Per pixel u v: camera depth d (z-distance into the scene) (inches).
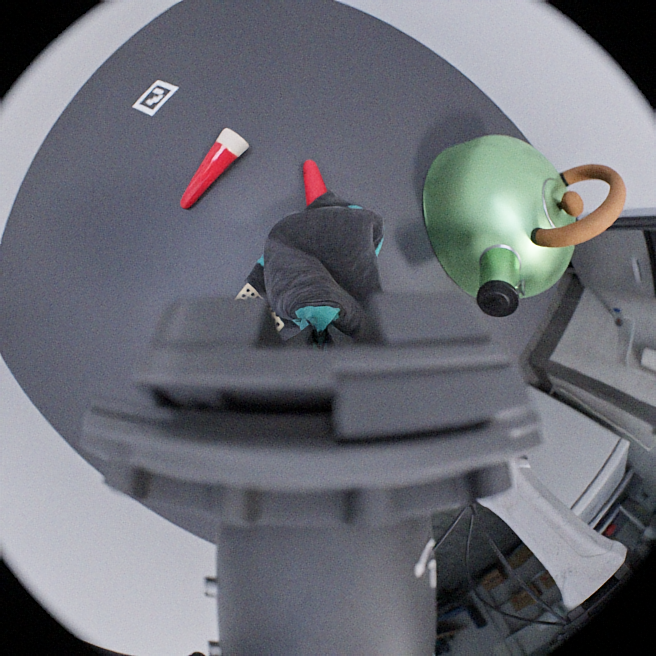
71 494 9.62
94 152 8.96
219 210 10.98
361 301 11.52
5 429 7.46
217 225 11.12
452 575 74.39
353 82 9.94
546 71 5.17
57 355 11.22
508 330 13.83
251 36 8.36
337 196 10.52
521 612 43.14
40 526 5.40
